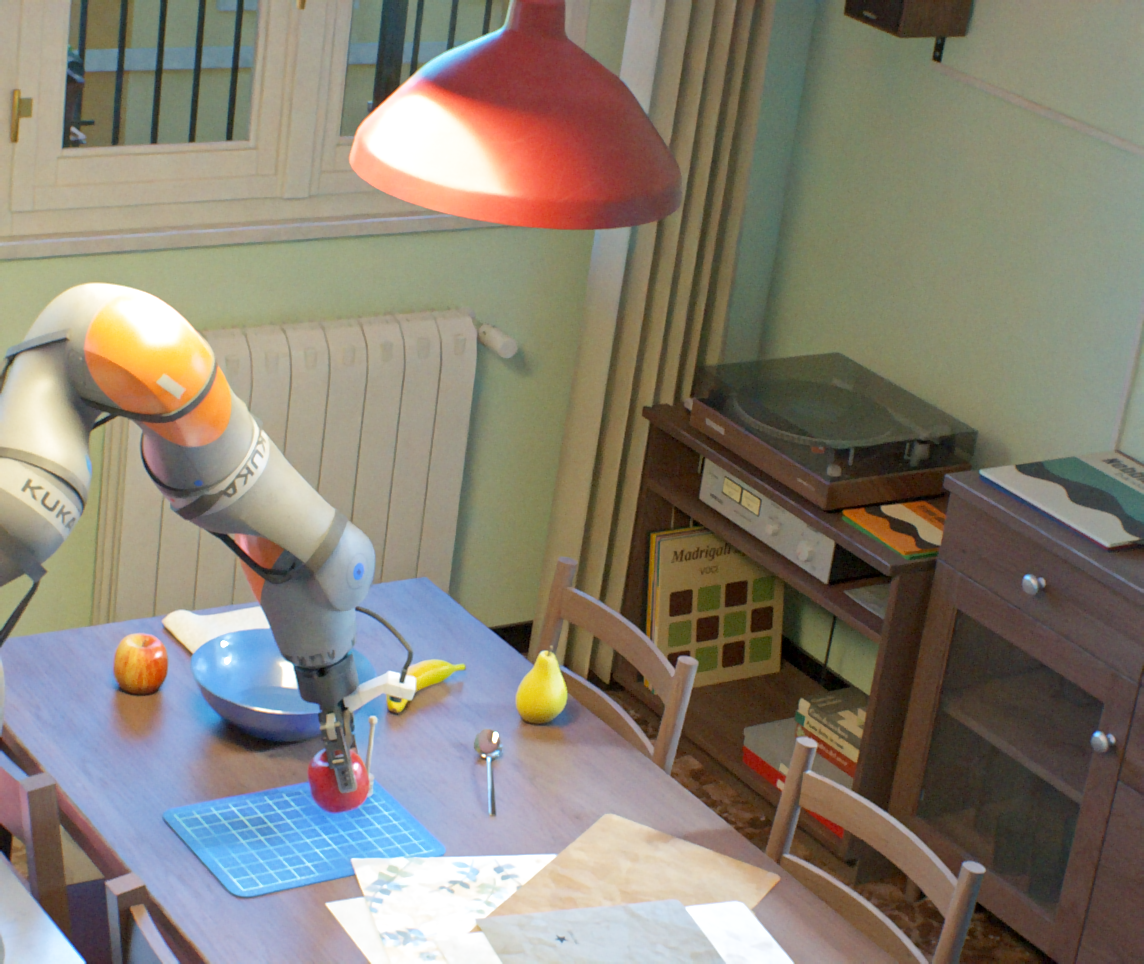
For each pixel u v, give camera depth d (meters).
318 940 3.163
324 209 4.981
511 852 3.407
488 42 2.991
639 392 5.253
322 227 4.952
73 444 2.940
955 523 4.625
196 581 4.995
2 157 4.589
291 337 4.939
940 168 5.174
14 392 2.963
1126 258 4.792
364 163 2.984
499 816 3.487
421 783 3.541
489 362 5.329
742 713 5.358
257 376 4.895
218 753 3.546
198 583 4.999
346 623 3.269
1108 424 4.873
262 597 3.243
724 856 3.463
